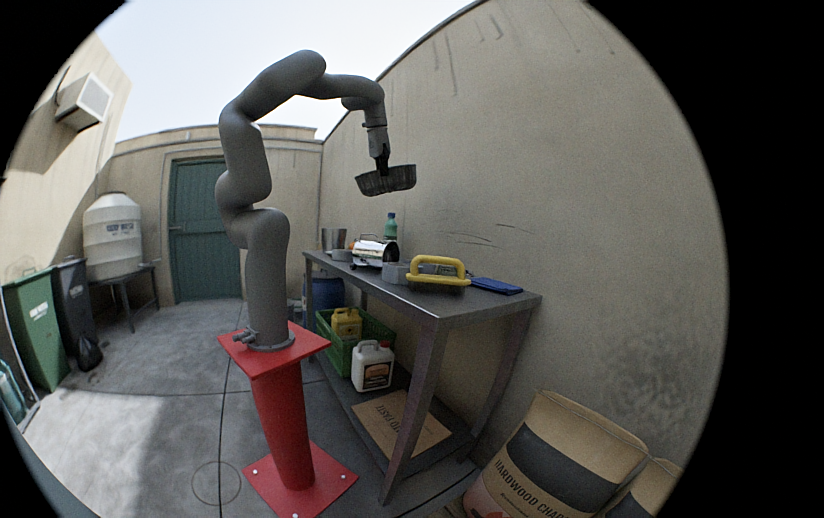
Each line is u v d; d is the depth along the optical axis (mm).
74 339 798
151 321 1903
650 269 197
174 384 1091
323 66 288
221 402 1063
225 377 1297
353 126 1743
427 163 974
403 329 1310
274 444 533
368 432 761
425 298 434
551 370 503
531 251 571
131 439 562
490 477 406
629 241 253
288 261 3030
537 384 546
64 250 851
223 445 779
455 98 697
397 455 489
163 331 1743
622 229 268
